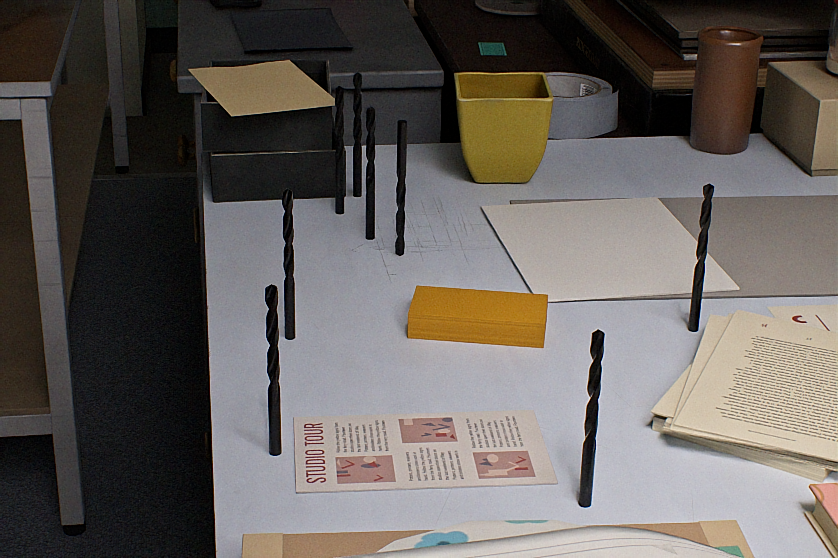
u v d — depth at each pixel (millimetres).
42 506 2311
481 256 1201
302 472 888
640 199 1315
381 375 1008
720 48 1399
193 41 2017
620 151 1448
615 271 1168
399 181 1167
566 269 1170
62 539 2230
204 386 2682
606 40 1738
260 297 1121
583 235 1235
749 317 1057
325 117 1281
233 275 1157
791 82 1418
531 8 2096
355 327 1076
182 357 2785
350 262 1185
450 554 653
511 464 901
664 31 1644
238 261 1182
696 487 885
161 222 3404
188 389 2670
